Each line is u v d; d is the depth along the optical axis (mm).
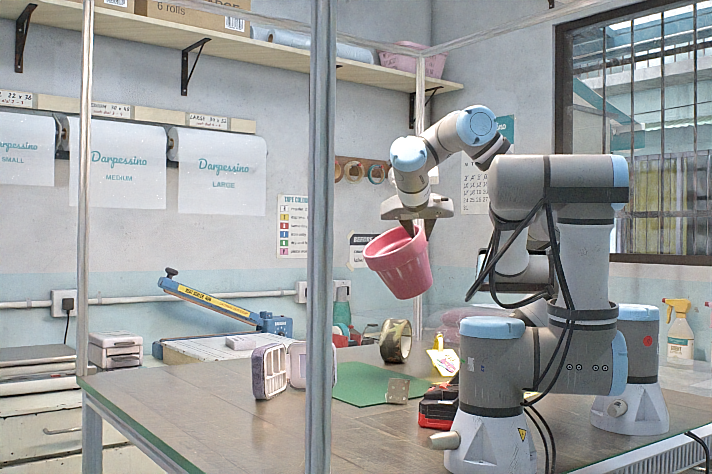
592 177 838
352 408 1219
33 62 2110
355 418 1152
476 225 2950
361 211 2939
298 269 2739
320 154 658
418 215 1291
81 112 1447
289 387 1380
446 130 1099
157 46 2364
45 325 2140
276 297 2676
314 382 658
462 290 3012
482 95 2929
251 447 984
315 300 658
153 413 1159
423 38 3163
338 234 2863
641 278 2325
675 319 2224
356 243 2922
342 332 2348
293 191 2722
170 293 2269
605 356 851
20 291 2093
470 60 2988
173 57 2401
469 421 885
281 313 2690
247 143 2429
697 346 2163
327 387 665
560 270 841
